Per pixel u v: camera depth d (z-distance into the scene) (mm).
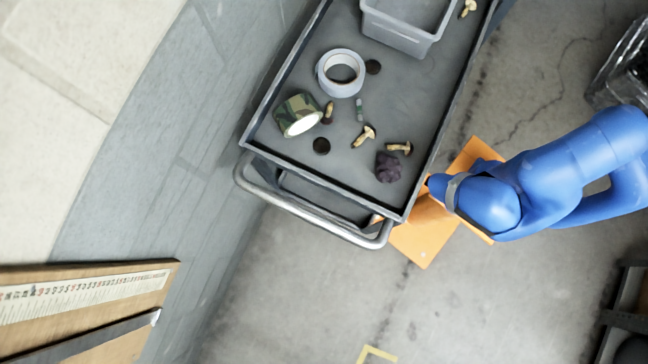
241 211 1241
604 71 1707
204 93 624
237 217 1225
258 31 723
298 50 853
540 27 1816
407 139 852
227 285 1526
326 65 853
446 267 1599
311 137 851
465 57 891
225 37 603
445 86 876
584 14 1842
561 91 1752
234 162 949
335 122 857
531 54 1785
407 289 1581
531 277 1592
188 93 572
